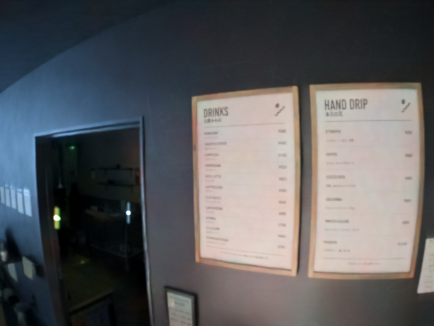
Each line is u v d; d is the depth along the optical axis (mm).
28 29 911
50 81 1320
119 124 1074
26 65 1331
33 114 1431
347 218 647
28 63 1307
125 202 5565
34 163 1419
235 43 804
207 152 843
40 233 1425
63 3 794
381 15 584
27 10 764
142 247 5384
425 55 526
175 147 916
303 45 705
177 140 912
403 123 565
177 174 915
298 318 724
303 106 714
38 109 1394
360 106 624
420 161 538
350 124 640
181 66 898
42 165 1465
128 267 4841
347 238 647
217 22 830
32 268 1463
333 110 661
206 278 874
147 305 3699
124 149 5531
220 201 826
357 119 630
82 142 6249
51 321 1487
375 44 603
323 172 679
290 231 725
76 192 6189
